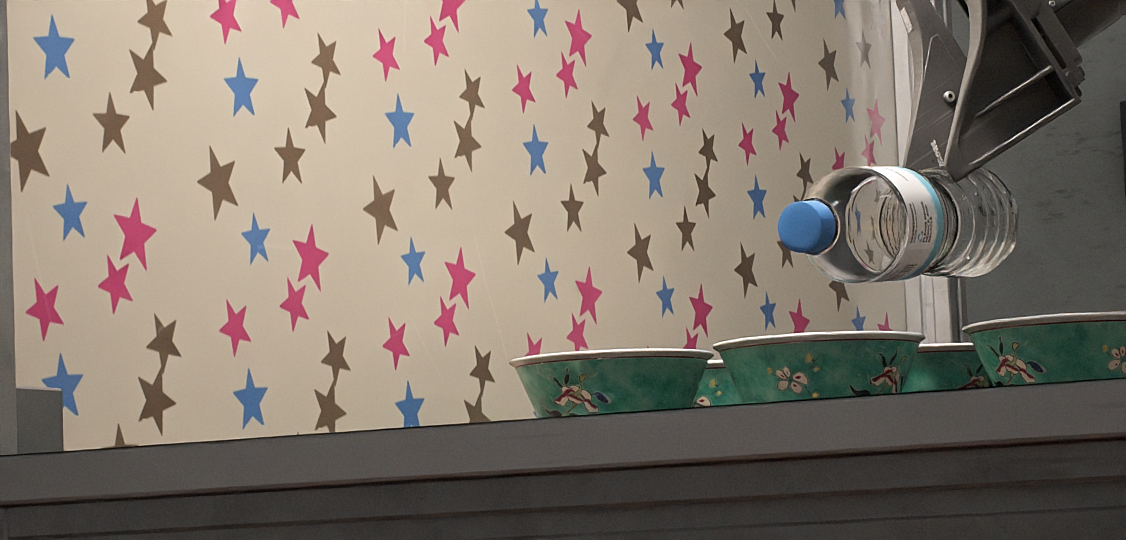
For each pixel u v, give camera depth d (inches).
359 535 58.71
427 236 80.89
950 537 53.09
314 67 76.90
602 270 89.06
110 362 68.83
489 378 83.05
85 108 68.79
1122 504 52.19
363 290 78.02
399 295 79.47
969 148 70.40
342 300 77.15
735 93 97.64
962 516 53.04
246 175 73.97
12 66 66.70
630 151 91.16
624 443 55.51
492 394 83.12
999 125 70.60
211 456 59.36
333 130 77.42
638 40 92.17
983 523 52.84
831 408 53.79
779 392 74.45
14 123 66.61
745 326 96.91
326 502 58.63
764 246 98.58
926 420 53.00
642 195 91.59
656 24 93.28
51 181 67.54
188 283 71.60
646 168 91.95
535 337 85.39
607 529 56.42
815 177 102.41
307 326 75.70
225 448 59.23
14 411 63.28
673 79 93.97
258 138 74.54
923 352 78.66
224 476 59.20
